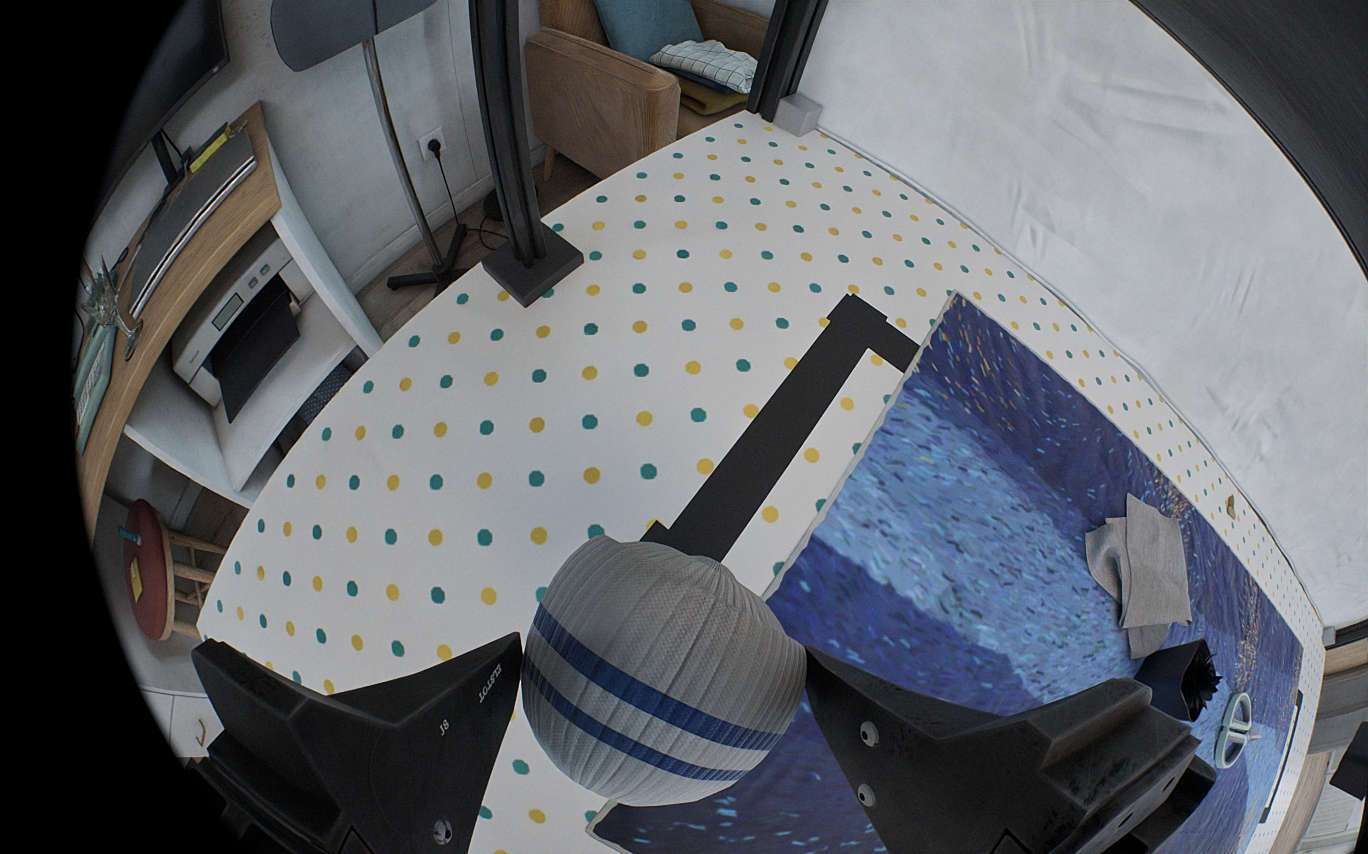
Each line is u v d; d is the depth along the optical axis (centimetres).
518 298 27.3
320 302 51.1
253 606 10.8
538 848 12.3
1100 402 41.0
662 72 78.2
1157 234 35.0
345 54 43.8
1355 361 23.1
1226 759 23.1
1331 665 62.1
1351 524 30.1
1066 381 40.5
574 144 101.0
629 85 76.9
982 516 30.6
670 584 8.8
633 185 36.4
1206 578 34.7
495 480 22.5
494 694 6.6
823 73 43.3
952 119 40.3
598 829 14.3
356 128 61.2
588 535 22.9
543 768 15.5
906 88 40.0
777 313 33.9
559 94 88.4
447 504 20.8
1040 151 37.2
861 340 35.0
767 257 36.4
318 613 13.8
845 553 26.7
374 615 15.8
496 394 24.8
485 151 108.6
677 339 30.5
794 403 30.7
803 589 24.9
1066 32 27.2
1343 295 21.6
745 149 43.1
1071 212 39.4
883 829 6.1
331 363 48.6
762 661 8.6
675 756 6.9
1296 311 27.4
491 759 5.7
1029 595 28.5
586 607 8.1
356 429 20.1
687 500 25.6
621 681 7.2
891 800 6.2
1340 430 27.8
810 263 37.4
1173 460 41.4
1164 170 30.2
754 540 25.7
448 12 61.5
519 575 20.5
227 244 19.2
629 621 7.9
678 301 31.9
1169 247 34.8
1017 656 25.9
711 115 102.6
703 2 108.8
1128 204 35.0
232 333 34.9
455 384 24.1
